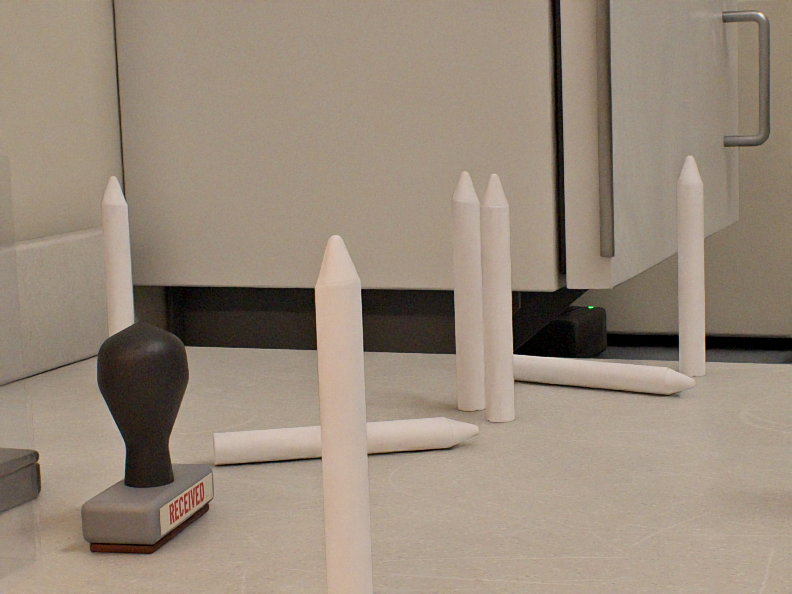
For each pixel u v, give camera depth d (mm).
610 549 511
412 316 987
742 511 549
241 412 746
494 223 692
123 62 971
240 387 808
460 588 477
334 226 935
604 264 880
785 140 1398
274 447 641
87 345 908
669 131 1008
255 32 937
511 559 504
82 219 943
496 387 702
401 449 652
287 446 641
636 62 924
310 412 740
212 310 1038
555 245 891
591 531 532
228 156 954
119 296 790
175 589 486
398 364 857
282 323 1020
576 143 877
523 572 490
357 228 930
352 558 447
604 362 768
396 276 925
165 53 960
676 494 574
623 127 898
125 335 536
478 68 890
